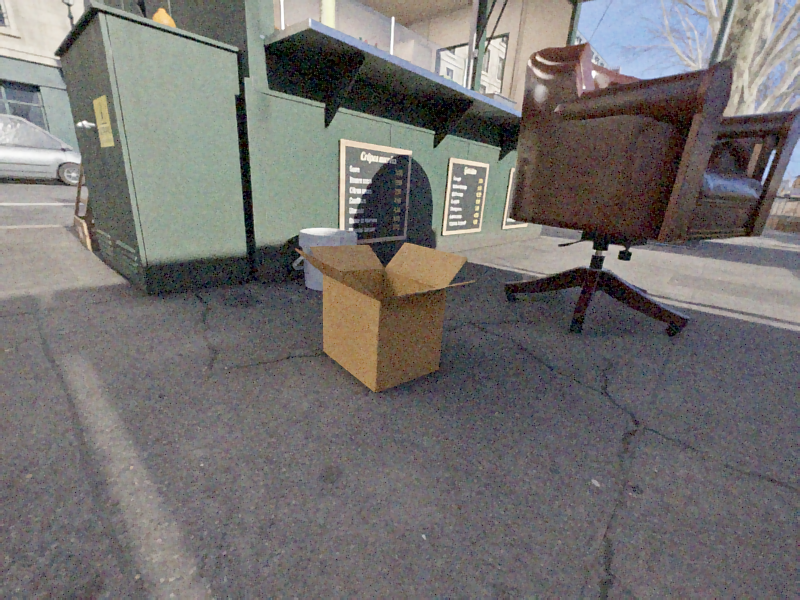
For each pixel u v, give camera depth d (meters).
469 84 2.436
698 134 0.853
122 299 1.328
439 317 0.896
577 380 0.944
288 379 0.866
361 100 1.769
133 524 0.490
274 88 1.436
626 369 1.021
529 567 0.465
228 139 1.447
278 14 3.485
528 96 1.273
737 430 0.774
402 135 2.037
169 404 0.747
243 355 0.969
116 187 1.365
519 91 3.775
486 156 2.754
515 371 0.971
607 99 1.002
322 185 1.727
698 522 0.546
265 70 1.399
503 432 0.722
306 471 0.596
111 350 0.953
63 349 0.943
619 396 0.879
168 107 1.274
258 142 1.444
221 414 0.725
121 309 1.233
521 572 0.458
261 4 1.330
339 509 0.531
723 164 1.285
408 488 0.575
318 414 0.743
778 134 1.167
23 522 0.484
